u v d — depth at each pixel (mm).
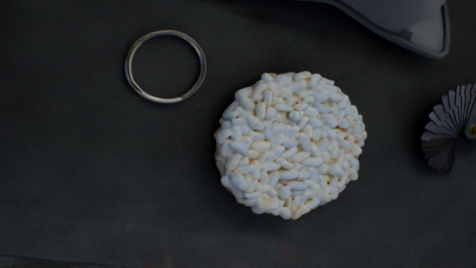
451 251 345
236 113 249
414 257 330
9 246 223
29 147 222
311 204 271
